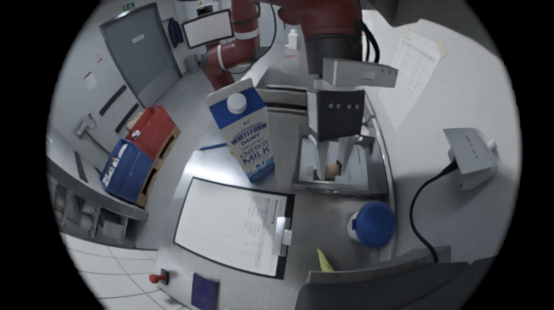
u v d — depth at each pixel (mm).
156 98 2269
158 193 1174
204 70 540
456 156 77
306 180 373
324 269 219
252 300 202
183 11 1610
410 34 197
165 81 2380
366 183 361
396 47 286
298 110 540
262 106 209
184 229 289
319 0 84
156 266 208
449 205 121
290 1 84
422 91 216
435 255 73
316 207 339
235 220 316
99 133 955
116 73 1001
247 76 723
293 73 532
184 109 1986
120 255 170
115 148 845
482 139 54
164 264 220
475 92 63
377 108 472
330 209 334
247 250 275
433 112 188
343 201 344
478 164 52
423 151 223
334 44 121
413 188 241
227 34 473
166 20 1479
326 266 221
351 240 284
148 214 1009
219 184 371
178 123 1794
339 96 168
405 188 272
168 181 1266
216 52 465
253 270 247
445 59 114
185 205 328
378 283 74
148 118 1320
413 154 260
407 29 200
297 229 309
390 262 121
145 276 181
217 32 450
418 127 244
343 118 186
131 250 254
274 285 229
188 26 370
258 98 210
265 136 265
